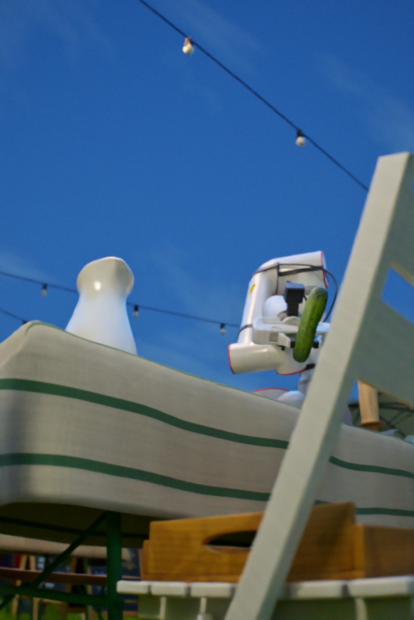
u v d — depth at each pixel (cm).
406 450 123.5
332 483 100.8
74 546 99.8
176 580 54.1
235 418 88.7
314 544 45.1
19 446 64.2
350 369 44.7
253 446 89.1
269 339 122.2
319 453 43.6
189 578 53.1
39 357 68.9
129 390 75.8
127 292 114.2
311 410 45.4
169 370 83.7
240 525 51.2
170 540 56.7
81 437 68.3
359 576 41.1
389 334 50.9
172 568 55.1
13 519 130.4
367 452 112.2
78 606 414.3
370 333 48.8
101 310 105.6
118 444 71.8
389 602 39.0
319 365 46.4
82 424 69.1
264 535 44.1
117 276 110.9
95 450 69.0
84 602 76.3
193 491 78.0
